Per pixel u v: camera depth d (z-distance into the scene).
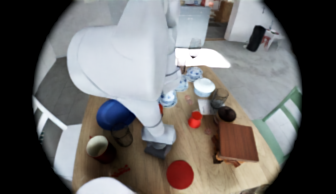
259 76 2.104
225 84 1.910
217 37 3.390
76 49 0.080
